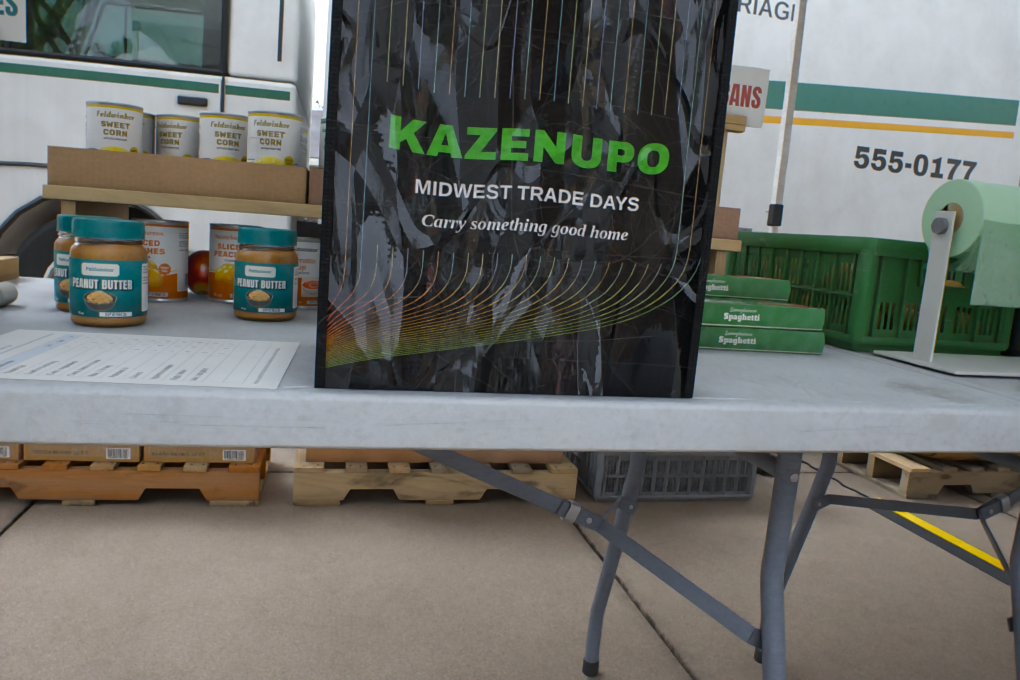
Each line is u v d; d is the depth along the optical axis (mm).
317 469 2195
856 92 4084
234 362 650
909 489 2698
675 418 633
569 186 601
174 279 1012
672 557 2047
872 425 680
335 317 577
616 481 2432
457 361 604
